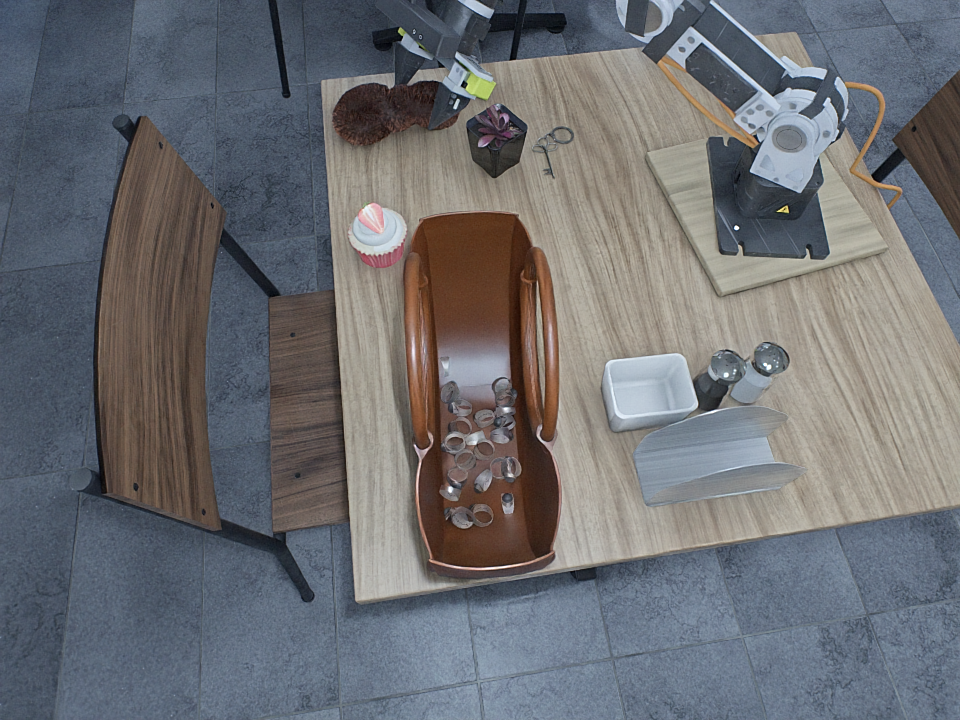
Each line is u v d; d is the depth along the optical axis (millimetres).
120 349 686
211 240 924
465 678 1276
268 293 1127
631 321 762
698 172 845
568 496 673
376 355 741
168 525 1397
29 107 1911
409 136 882
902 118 1920
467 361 718
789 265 784
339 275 786
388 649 1297
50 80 1957
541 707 1256
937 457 695
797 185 740
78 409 1509
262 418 1503
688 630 1317
